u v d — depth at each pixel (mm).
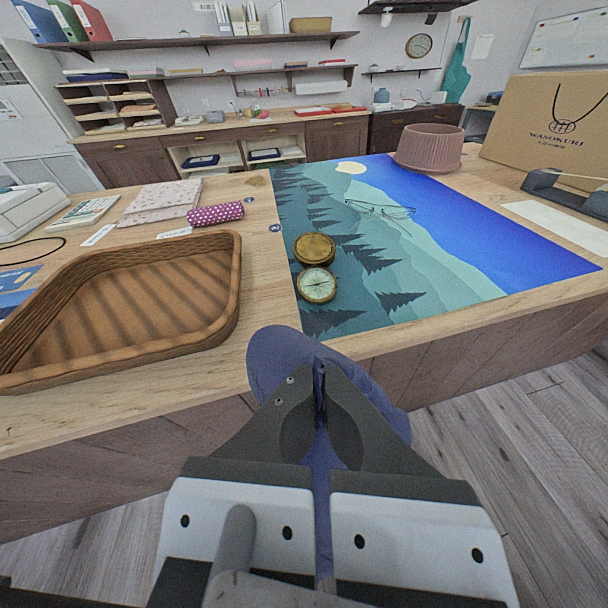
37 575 462
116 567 464
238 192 623
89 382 235
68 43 1396
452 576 51
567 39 1936
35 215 523
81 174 1744
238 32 1549
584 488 513
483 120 2697
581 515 483
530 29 2177
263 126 1740
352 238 415
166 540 57
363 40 1962
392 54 2074
